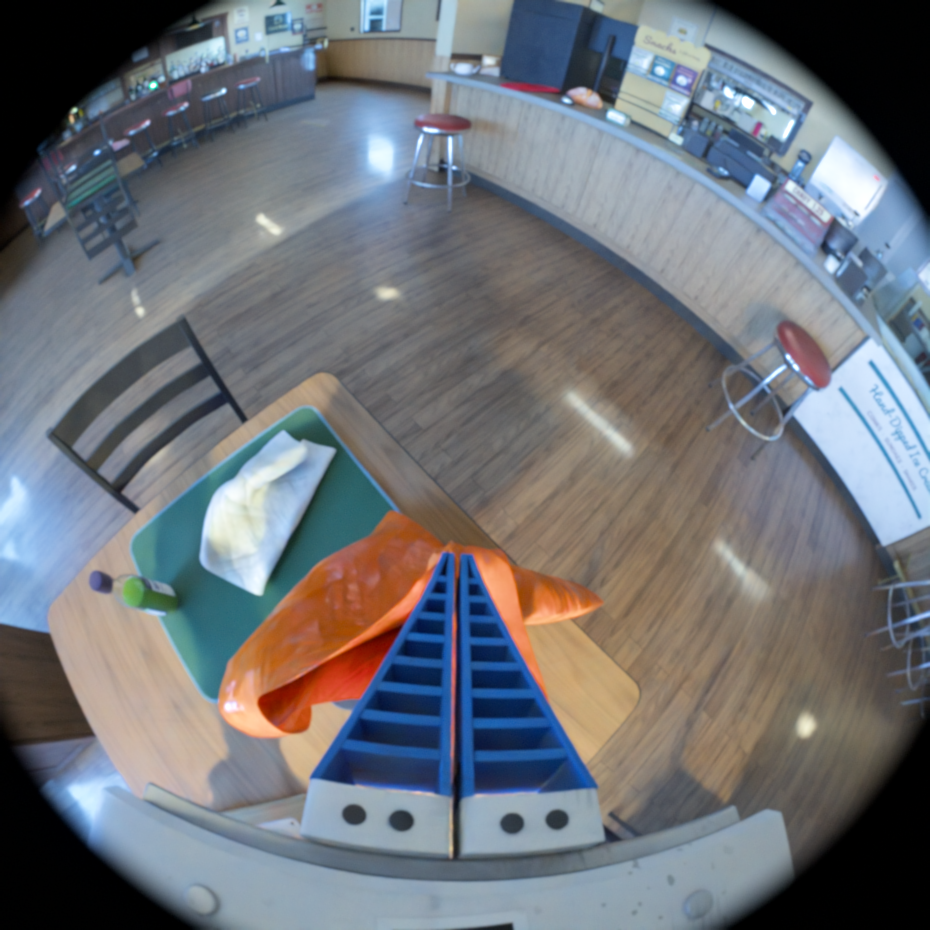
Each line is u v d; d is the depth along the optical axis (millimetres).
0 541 943
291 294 1727
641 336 1869
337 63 4485
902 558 1301
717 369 1867
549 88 1514
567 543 1345
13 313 1588
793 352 1110
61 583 981
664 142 1341
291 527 506
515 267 1980
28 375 1359
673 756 1022
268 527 511
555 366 1685
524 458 1469
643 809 925
